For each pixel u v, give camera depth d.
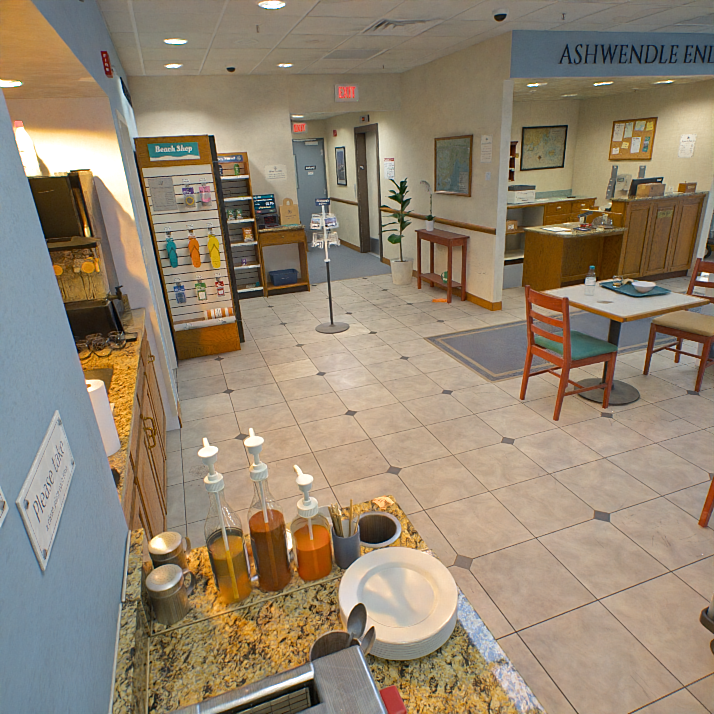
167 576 1.003
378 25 4.515
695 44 5.434
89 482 0.891
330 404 3.888
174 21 3.774
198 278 4.718
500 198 5.393
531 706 0.831
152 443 2.517
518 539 2.453
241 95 6.400
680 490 2.724
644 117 7.015
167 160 4.298
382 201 8.319
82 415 0.930
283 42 4.672
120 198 3.042
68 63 1.891
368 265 8.597
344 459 3.177
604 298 3.495
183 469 3.172
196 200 4.484
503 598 2.139
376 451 3.242
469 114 5.596
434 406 3.765
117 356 2.476
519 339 4.956
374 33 4.540
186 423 3.731
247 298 6.980
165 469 2.878
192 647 0.966
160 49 4.657
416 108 6.696
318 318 5.956
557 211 7.898
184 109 6.244
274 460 3.210
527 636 1.968
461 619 0.991
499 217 5.468
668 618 2.007
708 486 2.742
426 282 7.280
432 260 6.872
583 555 2.335
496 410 3.656
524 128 7.825
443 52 5.625
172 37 4.247
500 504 2.698
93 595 0.789
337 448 3.301
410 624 0.928
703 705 1.695
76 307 2.539
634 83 6.022
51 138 2.829
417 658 0.920
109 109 2.873
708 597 2.087
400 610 0.957
